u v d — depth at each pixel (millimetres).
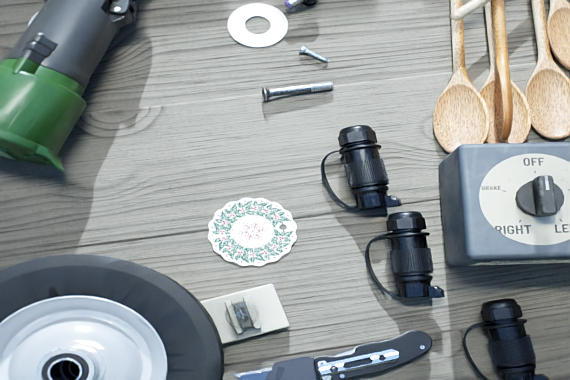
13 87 650
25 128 647
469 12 749
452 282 725
